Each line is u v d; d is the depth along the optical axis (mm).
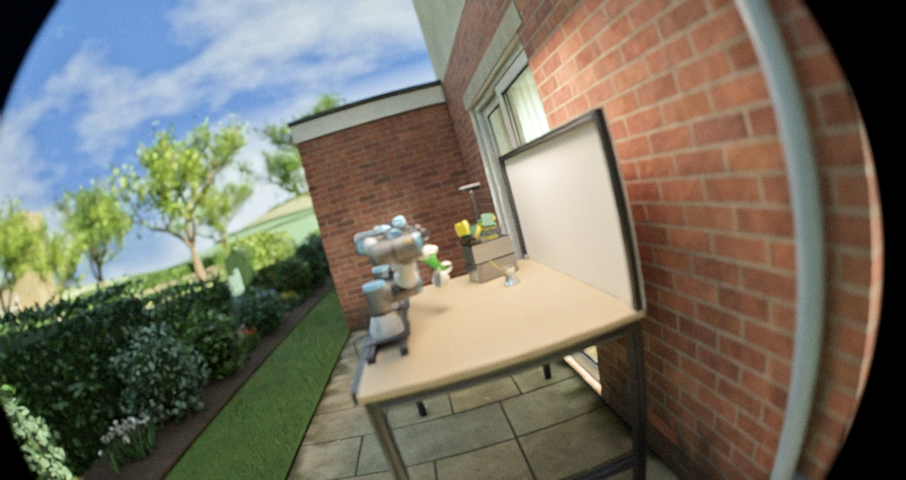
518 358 1127
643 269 1349
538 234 2087
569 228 1622
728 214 810
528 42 1735
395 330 1508
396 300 1536
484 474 1738
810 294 500
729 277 856
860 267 399
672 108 913
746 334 809
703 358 1037
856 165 368
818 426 514
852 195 395
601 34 1113
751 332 786
